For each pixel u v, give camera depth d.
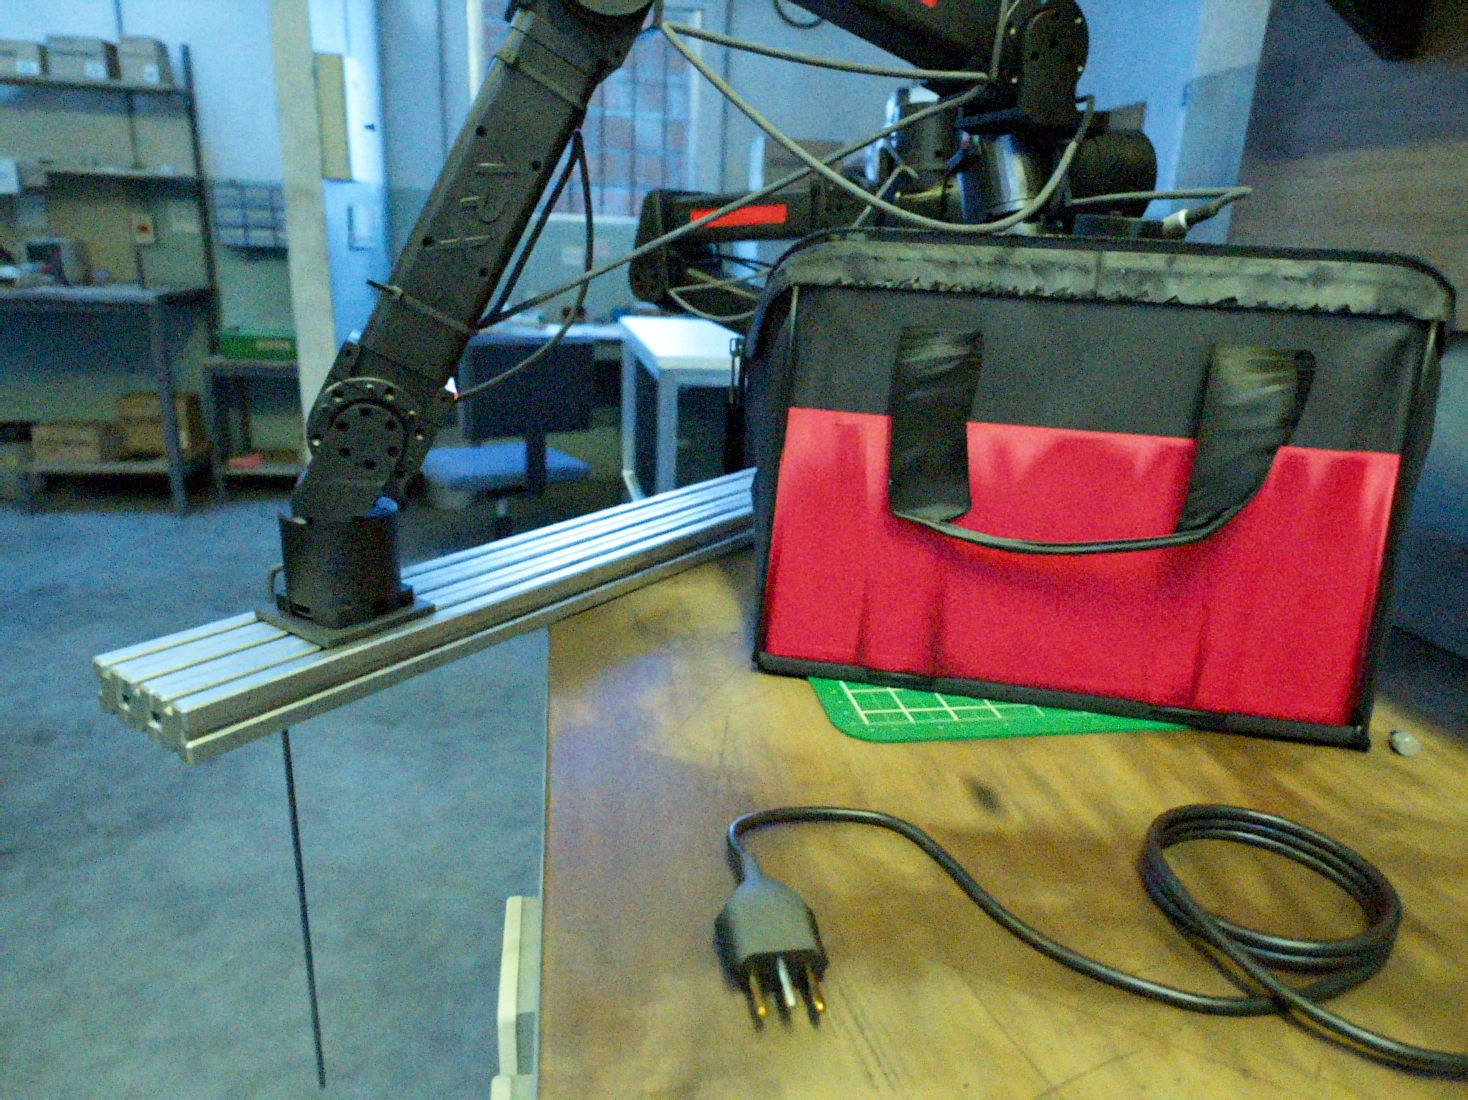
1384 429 0.479
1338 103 0.737
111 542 3.449
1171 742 0.510
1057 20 0.534
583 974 0.330
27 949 1.524
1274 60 0.803
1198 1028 0.319
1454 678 0.609
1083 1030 0.316
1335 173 0.741
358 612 0.520
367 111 3.688
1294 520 0.487
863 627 0.545
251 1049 1.359
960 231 0.450
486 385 0.578
